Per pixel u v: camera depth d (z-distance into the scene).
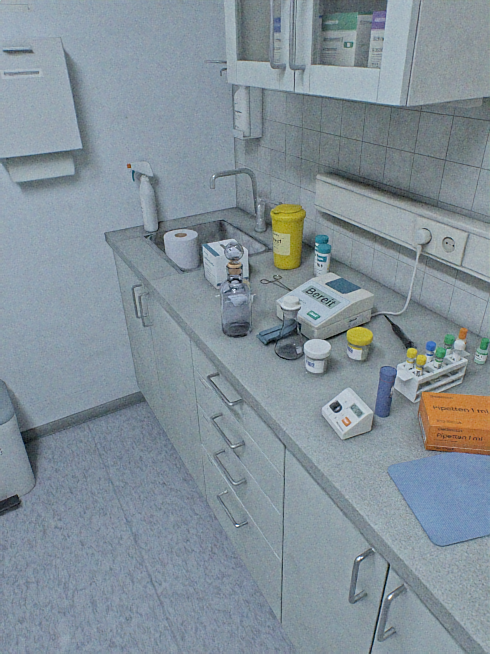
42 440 2.203
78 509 1.875
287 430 0.951
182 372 1.573
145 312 1.792
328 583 1.021
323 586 1.049
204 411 1.484
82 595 1.586
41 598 1.581
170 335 1.576
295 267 1.599
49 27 1.560
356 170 1.447
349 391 0.969
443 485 0.823
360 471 0.858
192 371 1.469
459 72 0.856
